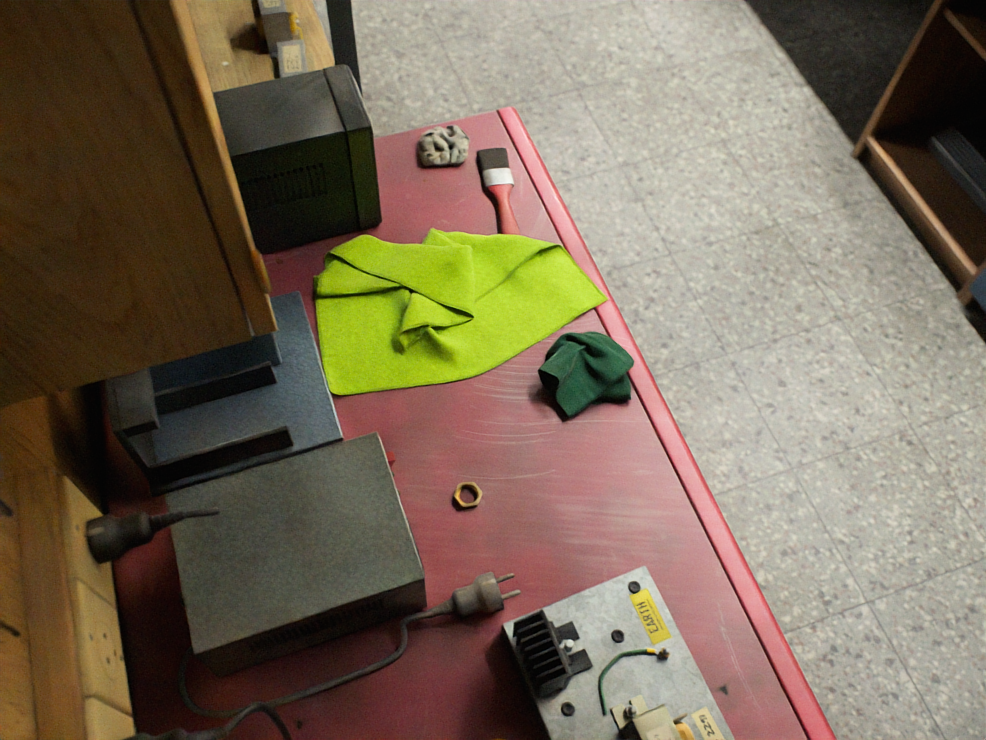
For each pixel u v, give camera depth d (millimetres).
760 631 845
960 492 1853
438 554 873
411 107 2373
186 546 772
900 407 1951
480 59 2476
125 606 838
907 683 1653
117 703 643
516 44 2512
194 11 1343
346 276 1033
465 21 2555
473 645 830
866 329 2054
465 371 978
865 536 1797
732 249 2161
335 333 997
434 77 2434
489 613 831
